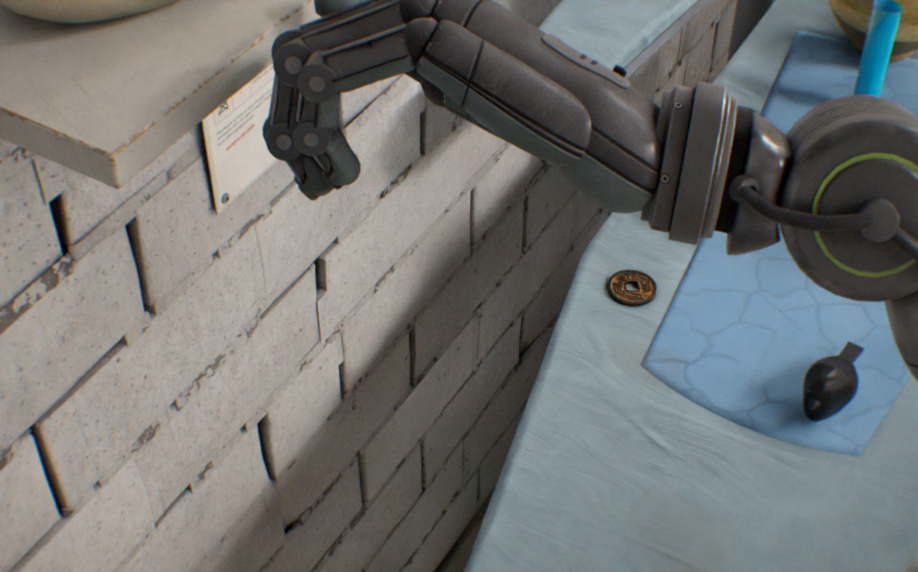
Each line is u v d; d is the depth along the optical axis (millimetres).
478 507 1848
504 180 1471
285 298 1119
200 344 1018
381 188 1201
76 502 941
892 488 991
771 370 1082
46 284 819
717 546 952
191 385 1030
